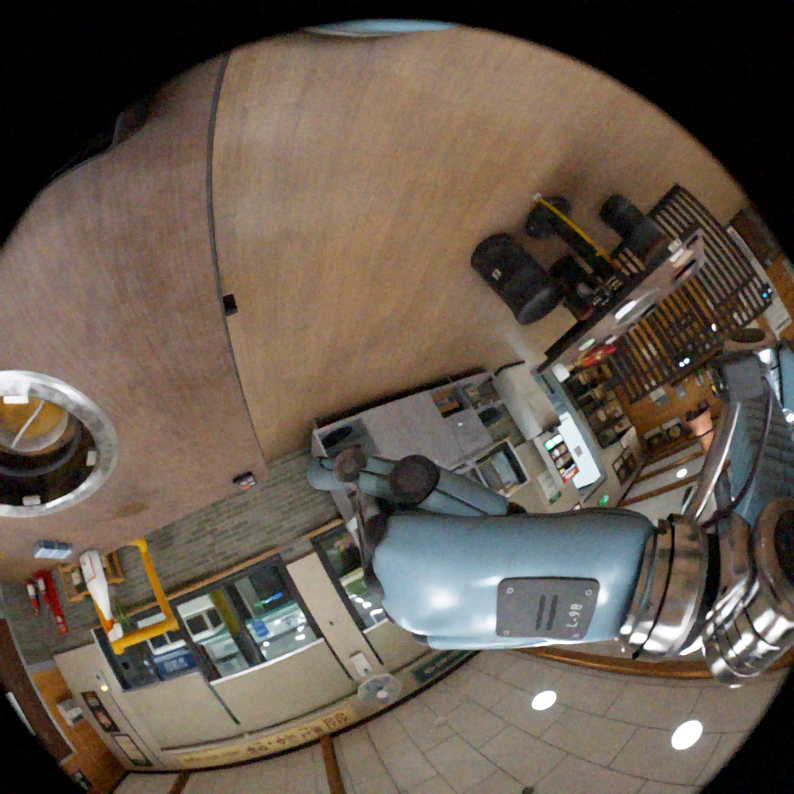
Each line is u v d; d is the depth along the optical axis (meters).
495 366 3.306
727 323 0.859
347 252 0.973
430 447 2.468
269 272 0.883
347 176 0.609
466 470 3.097
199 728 1.533
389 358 2.029
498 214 0.992
